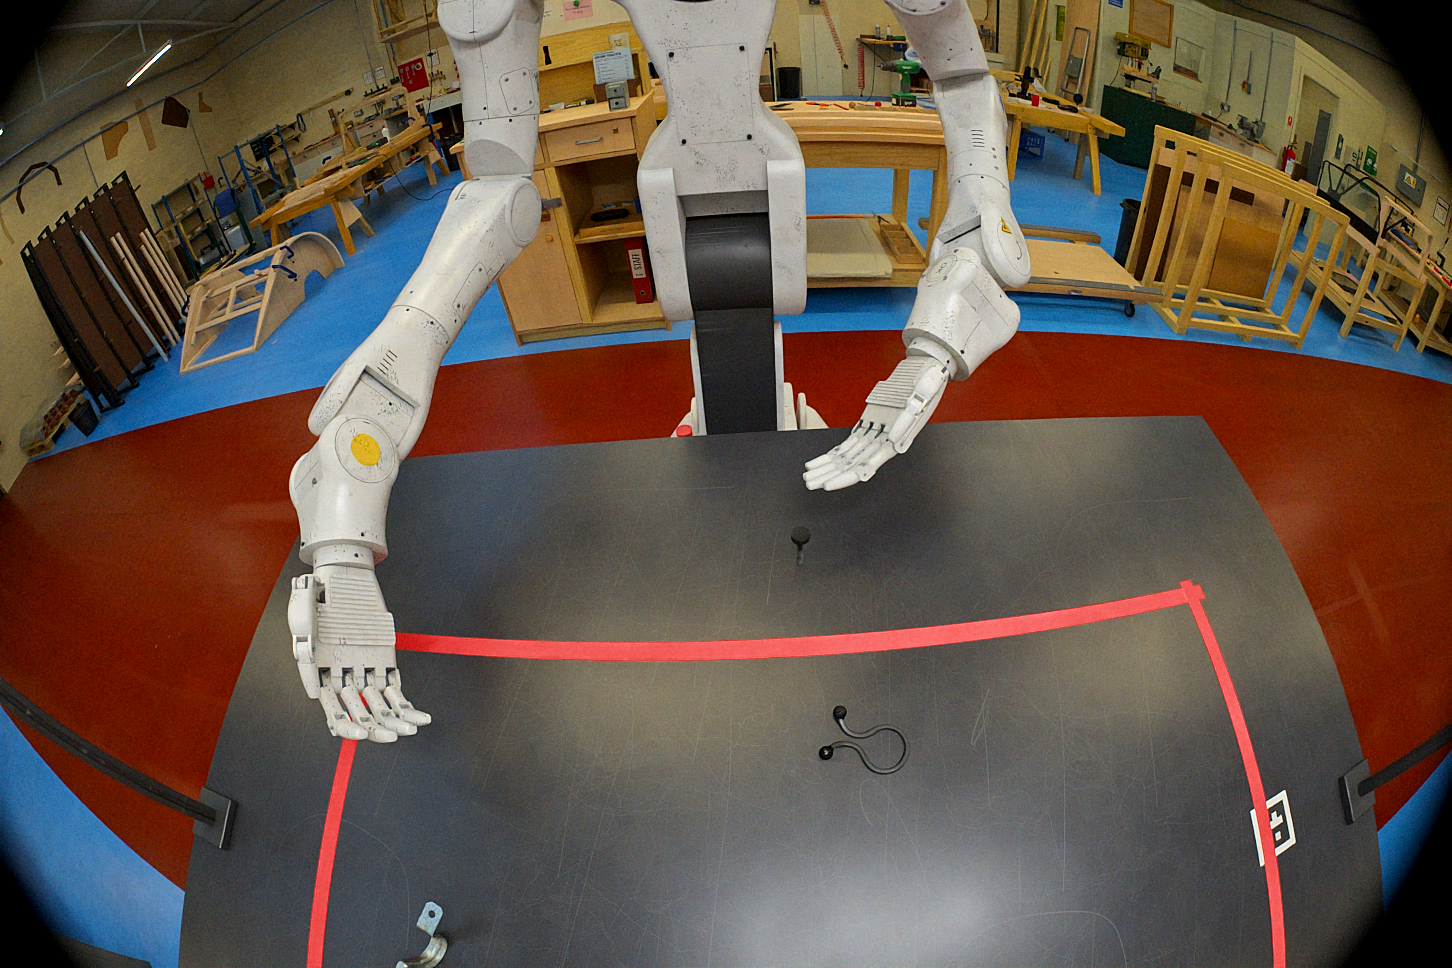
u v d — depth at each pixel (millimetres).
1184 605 431
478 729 440
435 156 5135
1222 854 256
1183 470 550
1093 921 262
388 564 577
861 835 355
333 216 5377
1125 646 419
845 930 305
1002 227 500
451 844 365
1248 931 191
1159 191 2017
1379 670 797
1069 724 383
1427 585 863
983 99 562
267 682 471
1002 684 421
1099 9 3504
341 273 3656
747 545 554
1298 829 232
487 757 421
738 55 474
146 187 4484
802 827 366
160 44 3576
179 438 2399
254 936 270
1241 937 191
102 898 624
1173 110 3707
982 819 346
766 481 610
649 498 609
